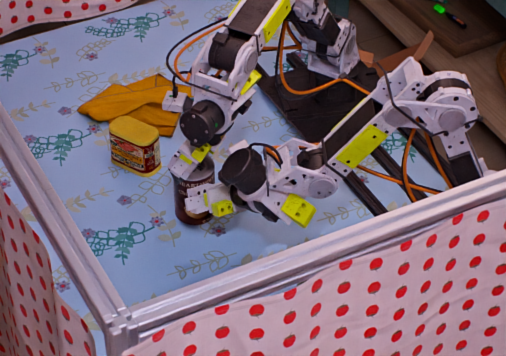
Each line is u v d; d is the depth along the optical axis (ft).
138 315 4.753
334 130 7.037
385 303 5.170
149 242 7.895
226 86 7.129
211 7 9.739
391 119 6.719
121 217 8.058
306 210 7.138
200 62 7.228
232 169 7.012
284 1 7.345
